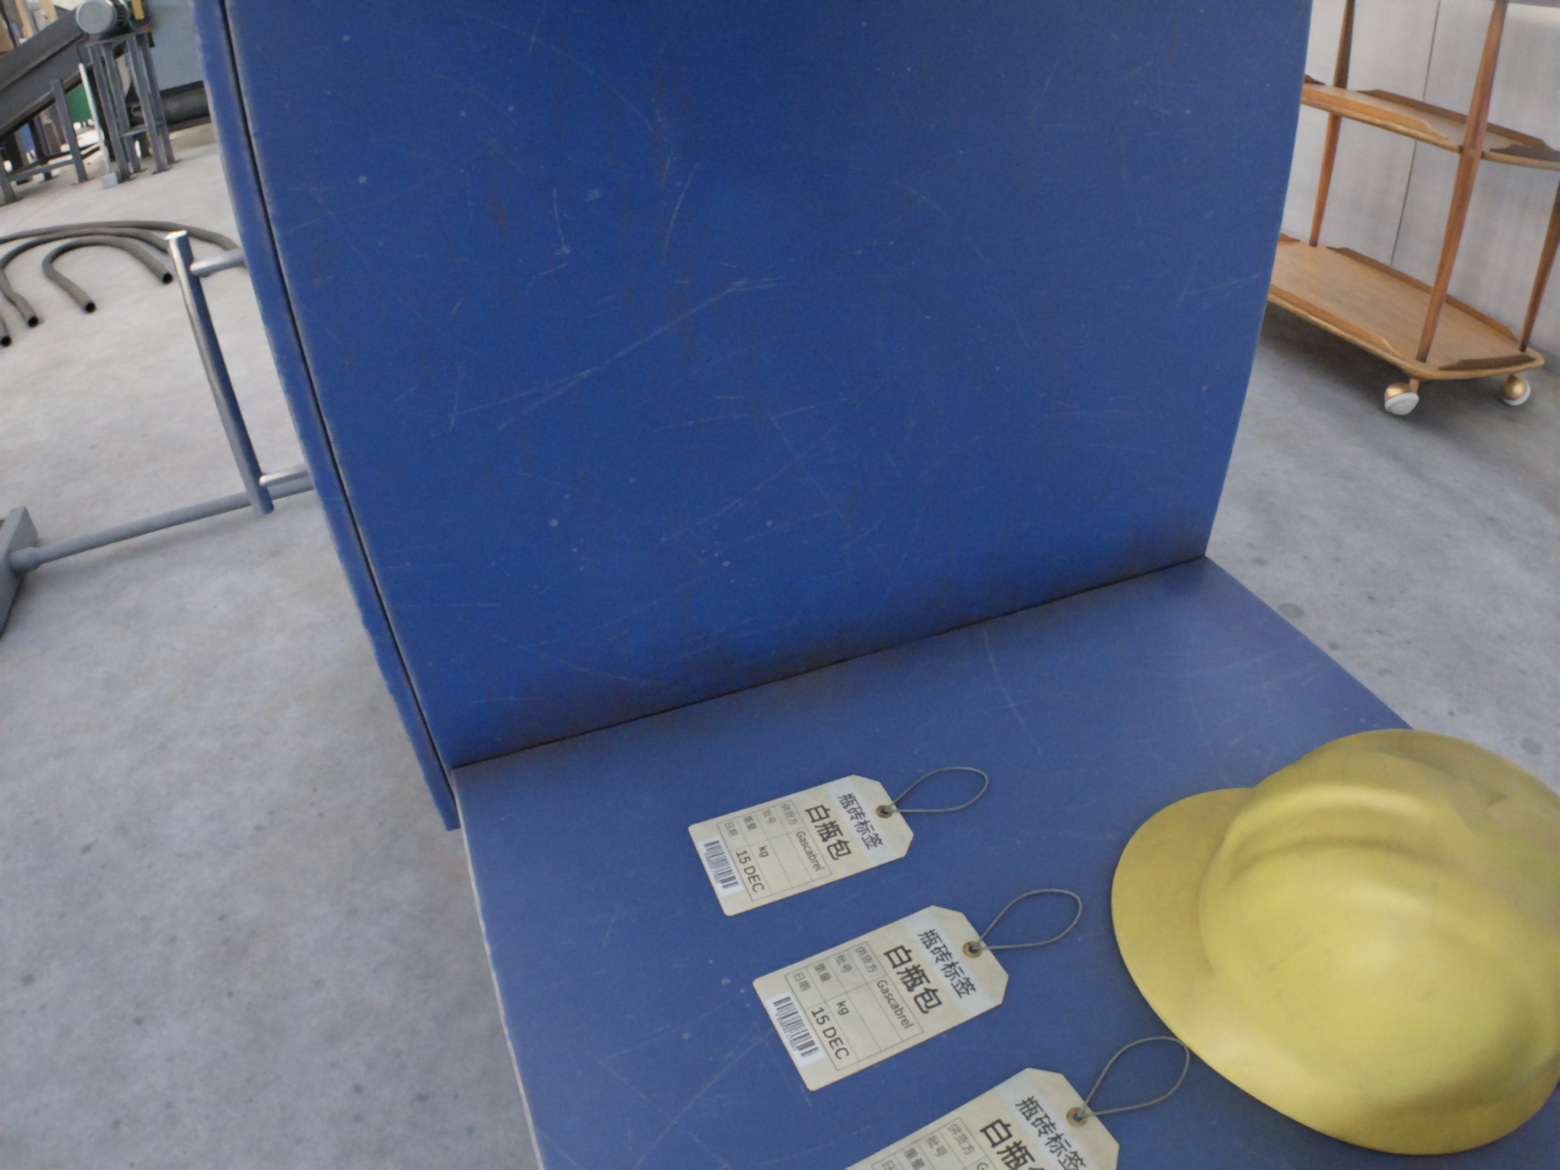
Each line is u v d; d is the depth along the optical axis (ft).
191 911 2.342
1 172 13.681
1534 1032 1.085
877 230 1.636
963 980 1.547
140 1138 1.794
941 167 1.606
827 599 2.105
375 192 1.288
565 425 1.634
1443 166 5.644
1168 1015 1.444
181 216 9.966
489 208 1.370
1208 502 2.427
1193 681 2.133
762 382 1.732
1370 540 3.684
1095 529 2.312
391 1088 1.968
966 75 1.515
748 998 1.535
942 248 1.704
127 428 4.943
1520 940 1.074
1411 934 1.149
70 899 2.340
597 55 1.292
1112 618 2.330
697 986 1.555
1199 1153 1.262
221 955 2.234
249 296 6.818
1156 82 1.645
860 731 2.041
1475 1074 1.123
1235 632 2.271
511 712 1.954
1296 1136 1.261
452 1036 2.087
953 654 2.237
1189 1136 1.288
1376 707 2.031
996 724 2.046
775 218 1.554
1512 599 3.330
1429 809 1.232
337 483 1.536
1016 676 2.168
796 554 1.998
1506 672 2.983
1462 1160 1.174
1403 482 4.081
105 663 3.214
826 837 1.809
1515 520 3.813
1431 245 5.997
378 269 1.357
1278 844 1.370
